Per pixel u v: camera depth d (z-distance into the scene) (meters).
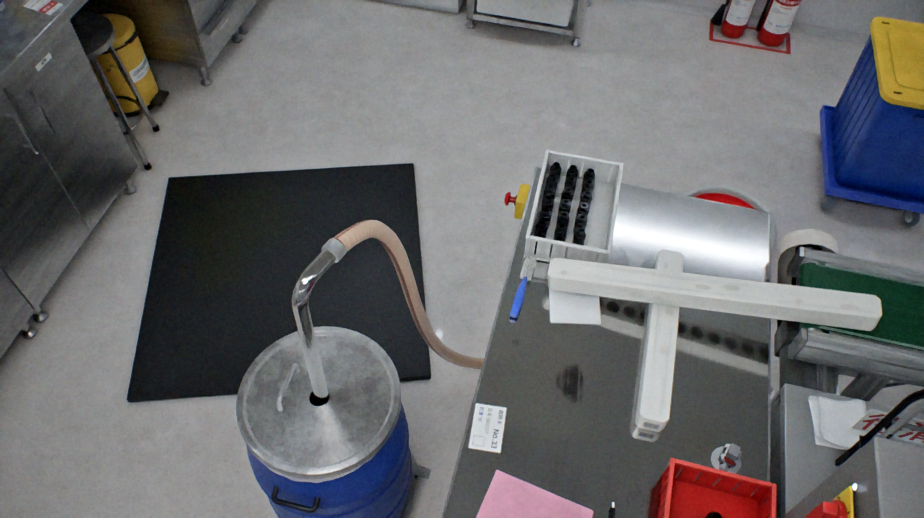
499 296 2.683
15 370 2.462
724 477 1.389
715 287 1.599
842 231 2.902
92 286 2.674
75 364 2.481
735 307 1.591
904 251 2.848
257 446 1.582
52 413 2.372
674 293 1.605
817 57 3.566
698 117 3.285
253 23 3.635
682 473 1.422
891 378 1.572
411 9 3.729
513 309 1.672
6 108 2.156
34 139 2.298
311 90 3.342
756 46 3.605
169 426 2.354
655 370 1.551
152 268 2.702
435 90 3.357
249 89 3.338
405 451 1.817
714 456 1.484
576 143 3.169
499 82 3.400
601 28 3.665
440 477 2.273
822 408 1.548
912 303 1.606
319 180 2.981
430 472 2.215
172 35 3.134
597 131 3.216
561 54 3.534
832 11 3.588
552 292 1.720
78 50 2.404
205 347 2.507
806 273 1.657
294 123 3.209
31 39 2.180
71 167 2.492
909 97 2.486
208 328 2.553
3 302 2.309
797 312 1.553
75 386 2.431
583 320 1.675
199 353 2.493
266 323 2.570
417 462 2.301
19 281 2.360
